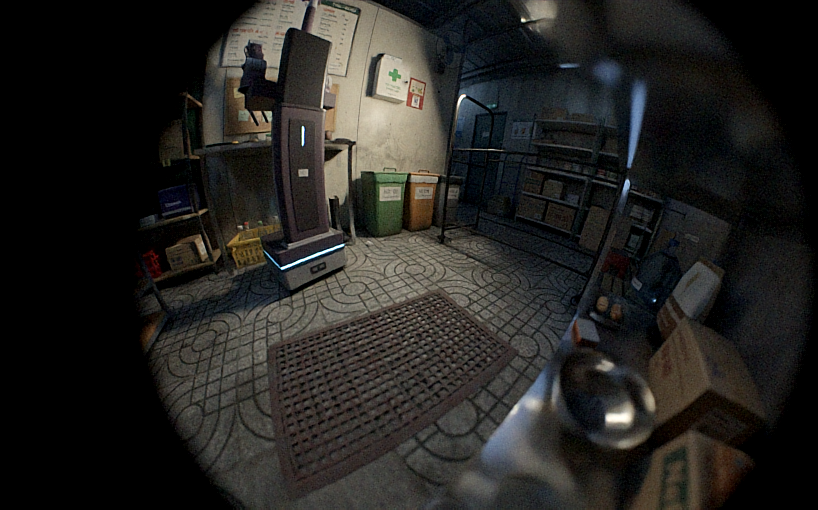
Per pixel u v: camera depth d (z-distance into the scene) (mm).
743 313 278
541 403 340
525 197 2870
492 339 745
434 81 1532
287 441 250
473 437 403
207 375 245
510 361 662
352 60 914
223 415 197
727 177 206
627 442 209
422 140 1821
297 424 296
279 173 526
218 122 448
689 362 247
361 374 499
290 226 650
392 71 1118
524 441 265
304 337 547
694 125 145
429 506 154
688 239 884
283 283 710
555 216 2640
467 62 2367
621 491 157
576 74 68
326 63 460
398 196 1536
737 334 277
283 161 519
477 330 787
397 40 1032
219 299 514
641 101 158
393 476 276
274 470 174
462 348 682
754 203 203
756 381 147
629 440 211
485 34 1578
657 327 612
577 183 2623
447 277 1149
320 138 629
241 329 456
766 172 99
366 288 914
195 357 254
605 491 164
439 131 1912
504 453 244
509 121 3011
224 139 536
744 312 275
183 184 360
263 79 309
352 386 454
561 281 1328
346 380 465
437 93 1637
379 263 1171
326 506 165
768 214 185
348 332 637
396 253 1342
